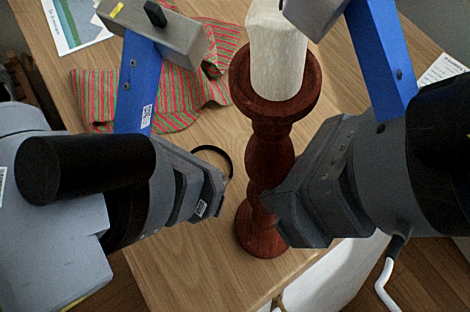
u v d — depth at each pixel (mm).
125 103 326
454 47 1118
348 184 291
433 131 201
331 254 652
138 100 321
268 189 382
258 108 284
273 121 285
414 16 1218
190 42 294
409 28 663
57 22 661
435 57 631
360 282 1140
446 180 222
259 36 256
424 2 1164
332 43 645
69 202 259
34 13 674
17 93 1219
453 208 226
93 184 245
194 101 577
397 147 245
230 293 452
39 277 233
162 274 462
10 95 1127
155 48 309
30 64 757
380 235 831
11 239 234
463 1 1043
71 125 562
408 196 244
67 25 658
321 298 886
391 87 242
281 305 604
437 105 200
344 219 296
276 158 354
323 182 295
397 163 245
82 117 569
